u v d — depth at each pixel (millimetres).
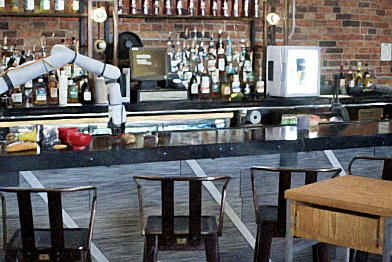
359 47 8028
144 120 6262
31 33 6485
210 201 4016
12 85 3512
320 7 7750
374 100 7201
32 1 6195
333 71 7914
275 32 7548
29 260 2923
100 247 3772
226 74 6853
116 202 3782
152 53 6375
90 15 6353
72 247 2939
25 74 3519
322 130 4300
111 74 3751
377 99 7216
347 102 7062
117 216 3793
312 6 7705
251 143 3805
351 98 7078
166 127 6365
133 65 6296
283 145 3890
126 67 6646
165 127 6361
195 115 6461
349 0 7900
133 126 6235
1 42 6381
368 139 4131
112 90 3787
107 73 3744
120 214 3799
